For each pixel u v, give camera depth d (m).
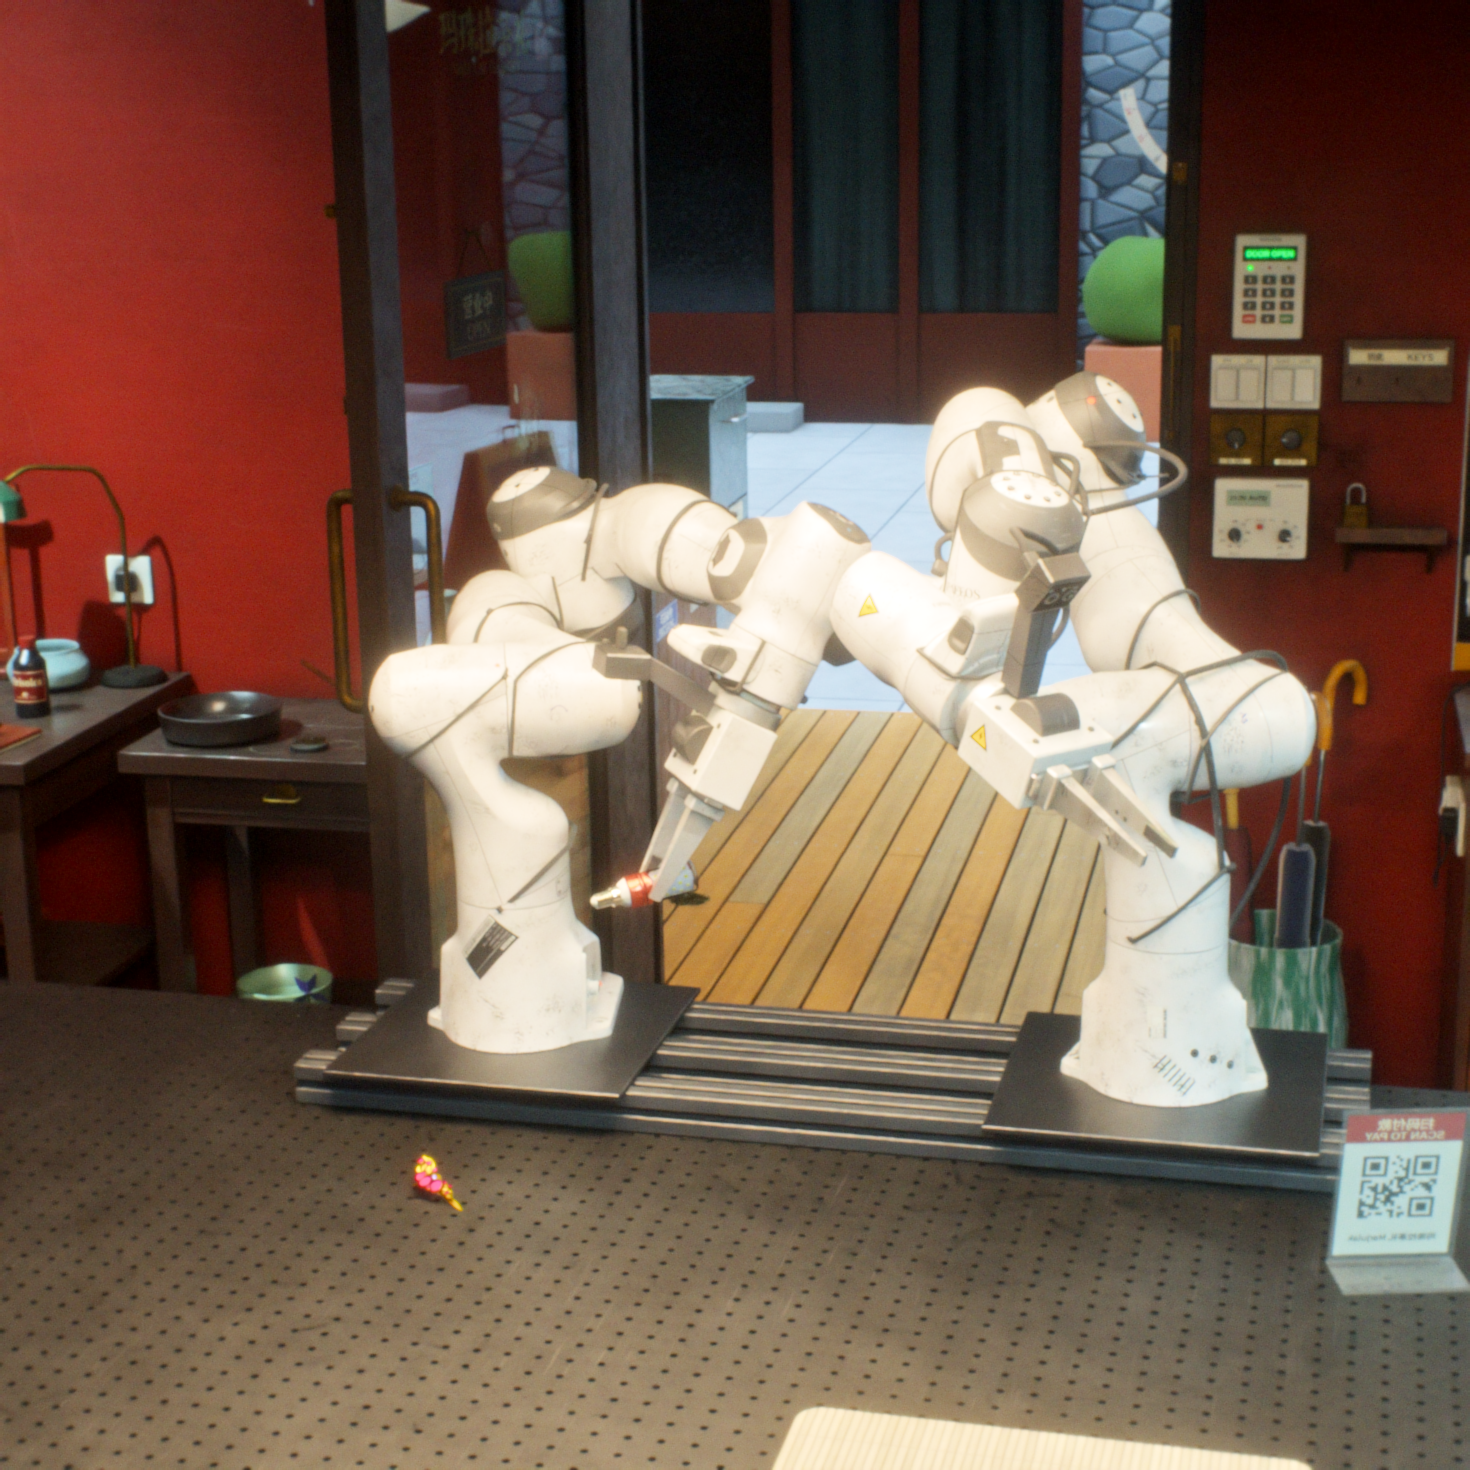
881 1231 2.186
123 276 4.542
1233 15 4.027
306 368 4.510
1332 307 4.105
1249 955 4.142
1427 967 4.342
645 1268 2.126
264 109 4.409
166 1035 2.659
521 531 2.673
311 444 4.544
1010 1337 2.002
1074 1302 2.056
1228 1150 2.232
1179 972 2.301
